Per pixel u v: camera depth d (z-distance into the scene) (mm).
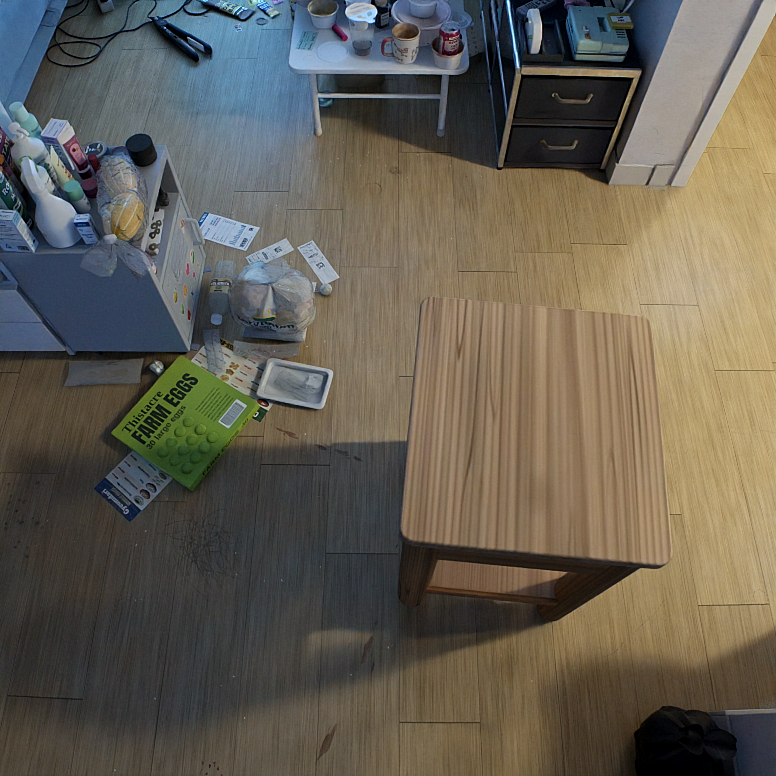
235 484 1797
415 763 1487
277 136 2413
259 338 2011
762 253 2169
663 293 2091
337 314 2051
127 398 1917
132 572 1686
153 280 1619
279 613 1642
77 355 1984
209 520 1751
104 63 2618
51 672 1572
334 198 2271
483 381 1181
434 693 1556
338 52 2147
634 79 1989
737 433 1866
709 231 2210
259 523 1748
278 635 1617
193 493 1785
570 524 1061
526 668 1582
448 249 2169
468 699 1550
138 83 2557
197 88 2540
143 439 1822
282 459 1831
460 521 1063
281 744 1505
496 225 2217
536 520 1064
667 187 2302
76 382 1941
